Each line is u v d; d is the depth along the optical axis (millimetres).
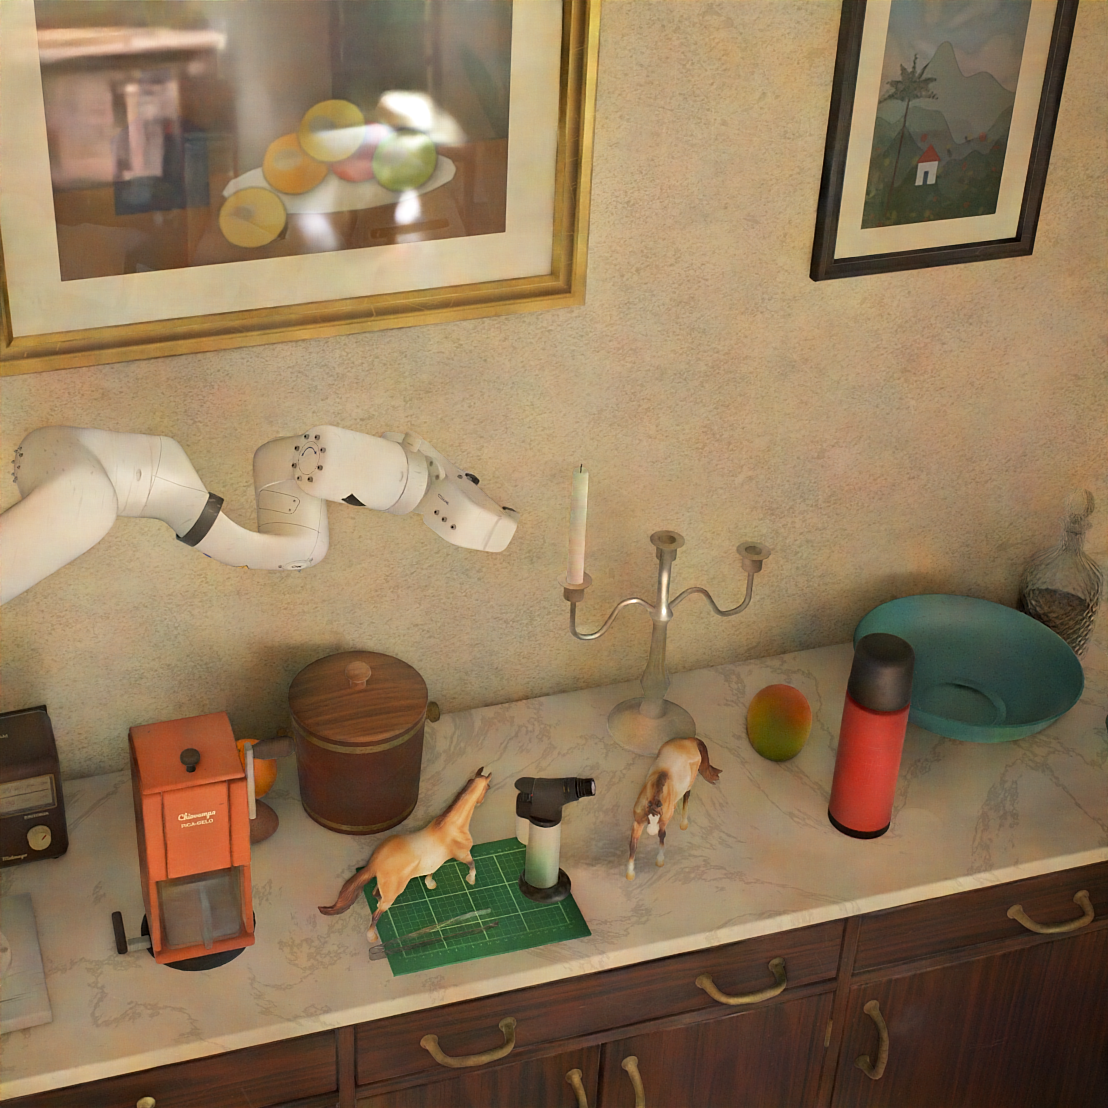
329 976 1937
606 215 2094
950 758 2263
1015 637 2394
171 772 1847
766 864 2091
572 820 2162
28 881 2073
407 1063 1980
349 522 2196
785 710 2242
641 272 2143
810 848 2115
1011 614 2403
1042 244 2288
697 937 1991
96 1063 1833
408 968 1942
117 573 2139
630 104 2035
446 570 2271
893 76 2103
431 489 1837
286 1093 1949
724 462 2312
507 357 2147
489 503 1833
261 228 1969
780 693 2268
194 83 1871
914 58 2099
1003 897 2129
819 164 2141
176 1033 1867
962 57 2116
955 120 2155
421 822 2160
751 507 2359
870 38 2069
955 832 2138
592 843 2125
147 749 1881
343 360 2088
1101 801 2187
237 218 1956
